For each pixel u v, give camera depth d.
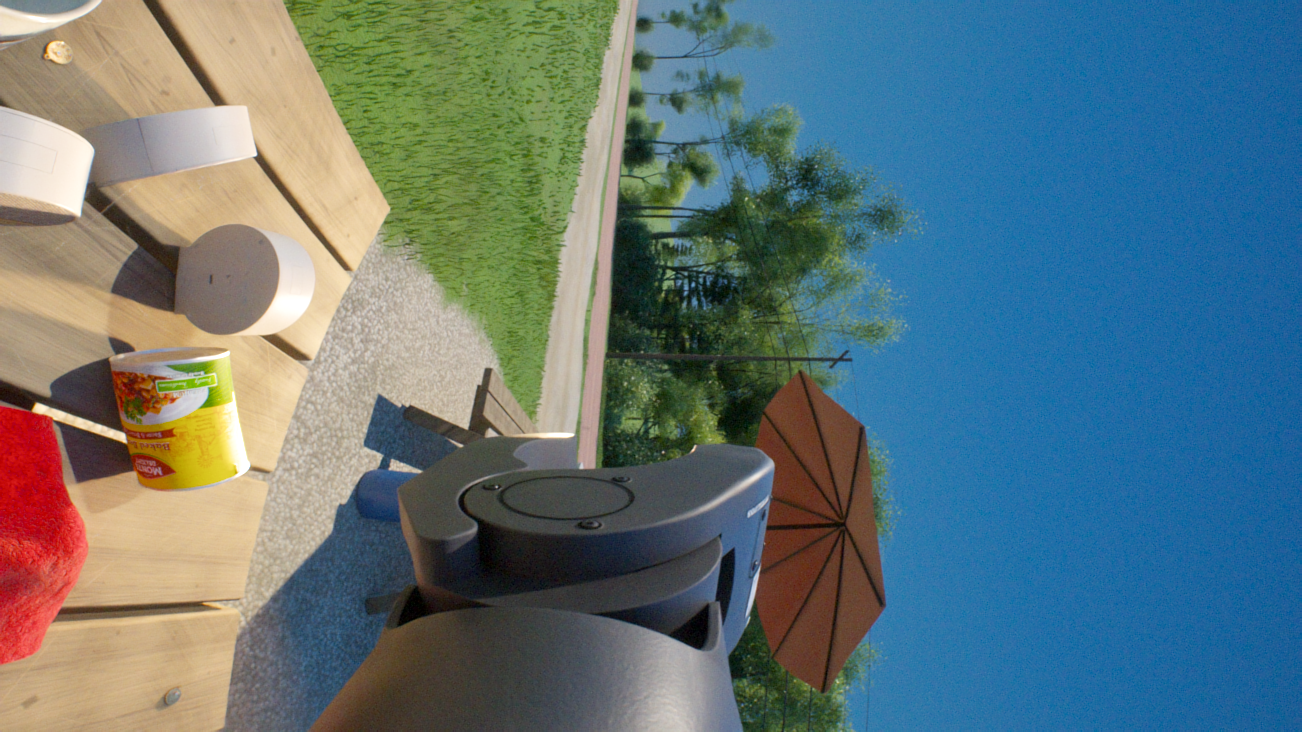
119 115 0.204
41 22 0.094
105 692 0.164
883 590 1.476
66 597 0.166
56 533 0.149
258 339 0.375
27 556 0.130
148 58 0.209
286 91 0.355
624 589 0.078
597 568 0.081
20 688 0.122
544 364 6.009
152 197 0.247
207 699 0.234
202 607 0.281
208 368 0.242
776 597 2.781
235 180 0.323
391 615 0.073
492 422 2.218
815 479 2.873
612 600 0.074
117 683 0.174
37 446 0.165
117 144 0.167
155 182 0.247
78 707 0.145
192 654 0.239
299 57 0.356
